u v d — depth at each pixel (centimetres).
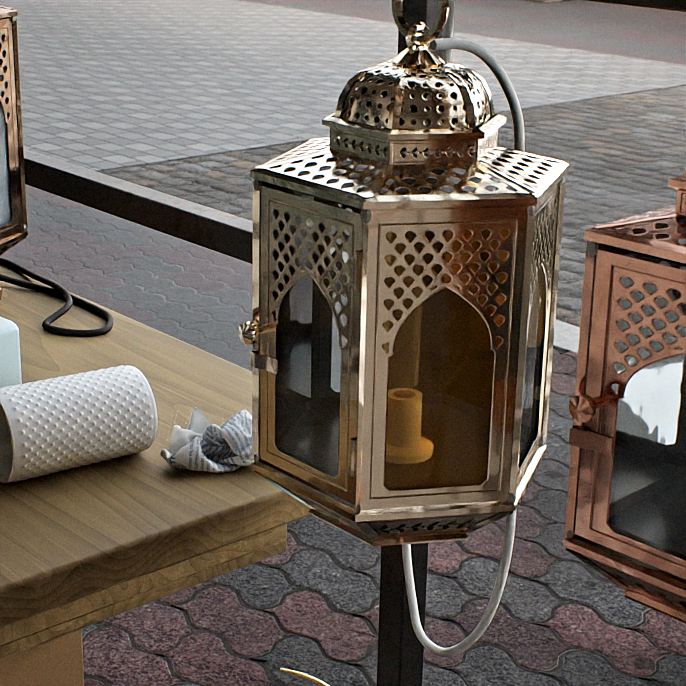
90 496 106.1
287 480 93.5
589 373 75.3
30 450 104.8
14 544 98.6
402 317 85.5
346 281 85.4
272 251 90.3
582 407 73.8
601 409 75.3
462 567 266.8
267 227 90.2
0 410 110.0
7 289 154.8
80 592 97.3
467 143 86.9
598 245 73.7
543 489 300.1
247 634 242.2
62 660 151.8
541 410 98.4
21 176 147.4
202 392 126.8
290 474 94.0
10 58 142.8
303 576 261.9
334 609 251.2
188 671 230.9
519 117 95.8
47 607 95.7
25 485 107.7
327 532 279.0
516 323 87.1
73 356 135.0
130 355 135.6
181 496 106.5
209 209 136.6
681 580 74.2
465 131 86.3
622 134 686.4
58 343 138.4
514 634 244.0
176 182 566.4
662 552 74.5
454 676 231.2
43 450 105.5
